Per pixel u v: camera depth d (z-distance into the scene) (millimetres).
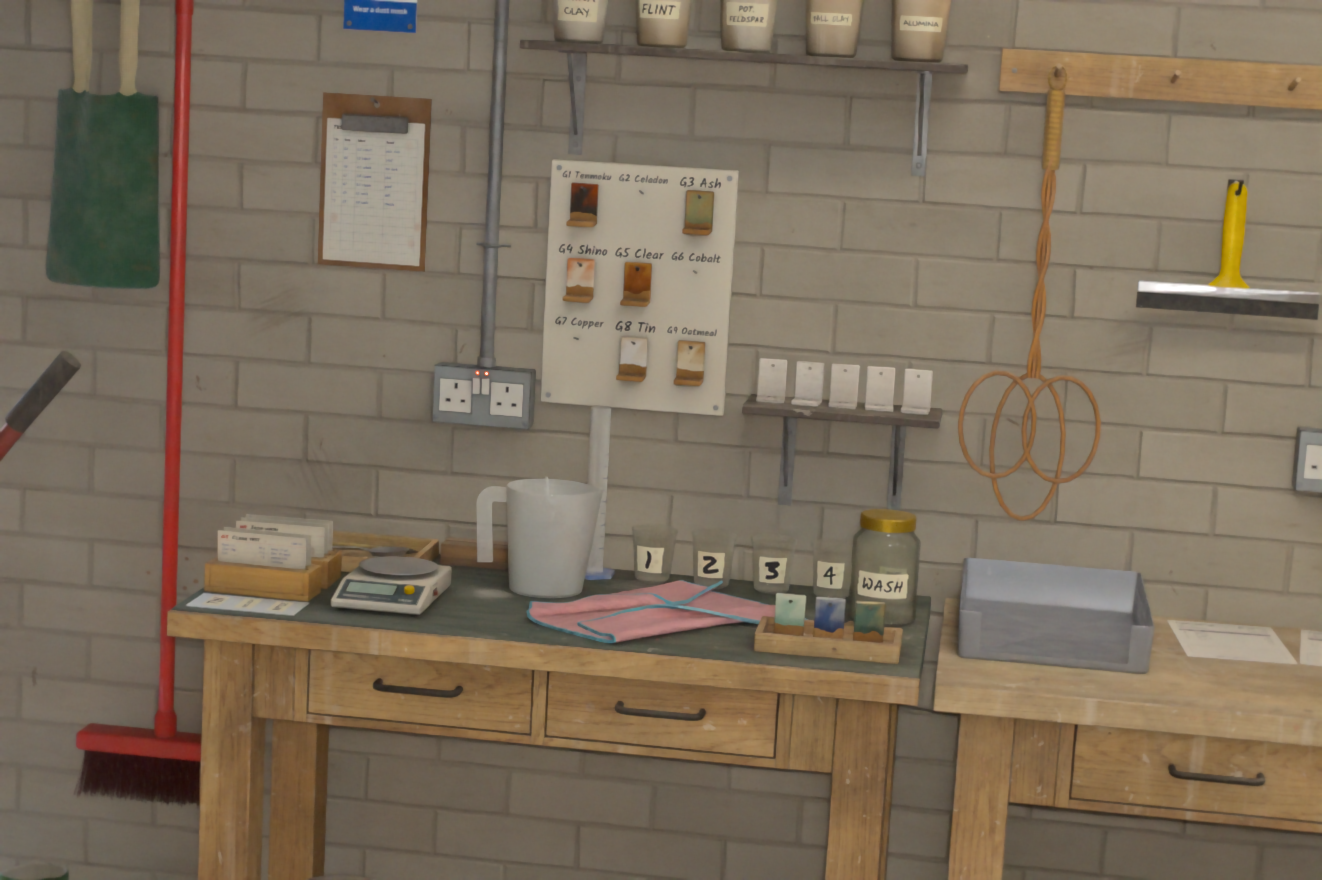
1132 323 3428
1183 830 3529
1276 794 3036
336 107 3548
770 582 3474
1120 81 3359
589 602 3291
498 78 3484
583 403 3553
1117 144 3392
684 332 3514
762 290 3500
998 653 3169
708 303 3502
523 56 3499
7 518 3730
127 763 3687
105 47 3591
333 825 3728
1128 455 3457
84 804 3785
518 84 3507
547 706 3196
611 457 3572
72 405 3686
